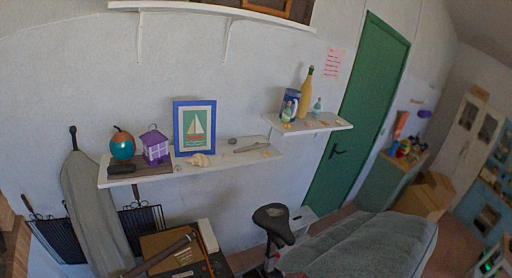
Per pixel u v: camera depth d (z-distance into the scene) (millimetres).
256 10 544
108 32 519
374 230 629
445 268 1601
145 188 923
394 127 2115
